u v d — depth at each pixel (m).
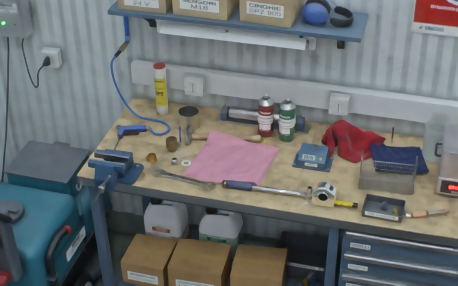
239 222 3.613
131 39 3.426
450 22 2.956
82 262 3.669
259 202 2.943
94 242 3.779
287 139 3.252
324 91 3.236
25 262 3.137
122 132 3.308
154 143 3.274
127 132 3.313
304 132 3.311
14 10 3.406
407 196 2.953
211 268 3.408
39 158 3.621
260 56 3.286
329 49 3.181
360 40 2.869
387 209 2.888
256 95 3.340
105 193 3.734
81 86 3.642
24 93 3.774
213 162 3.155
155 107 3.506
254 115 3.343
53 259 3.272
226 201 2.955
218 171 3.105
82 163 3.609
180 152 3.218
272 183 3.037
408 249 2.870
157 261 3.493
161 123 3.398
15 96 3.795
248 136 3.262
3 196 3.412
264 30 2.957
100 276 3.868
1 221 2.939
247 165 3.133
